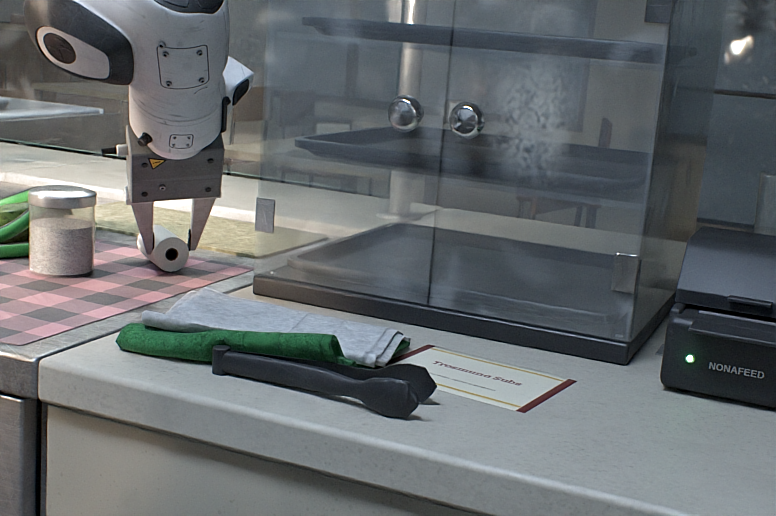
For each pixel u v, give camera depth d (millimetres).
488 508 748
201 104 986
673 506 703
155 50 923
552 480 731
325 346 857
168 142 1011
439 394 884
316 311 1107
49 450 916
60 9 920
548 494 729
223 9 925
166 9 893
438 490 762
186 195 1117
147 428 859
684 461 782
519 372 957
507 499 741
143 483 881
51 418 909
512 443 790
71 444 905
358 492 801
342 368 866
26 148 2027
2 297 1059
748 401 910
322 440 793
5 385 909
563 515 727
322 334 864
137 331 920
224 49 954
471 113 989
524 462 756
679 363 926
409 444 772
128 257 1275
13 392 907
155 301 1092
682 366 925
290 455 807
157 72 941
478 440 791
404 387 811
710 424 865
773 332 897
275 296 1141
